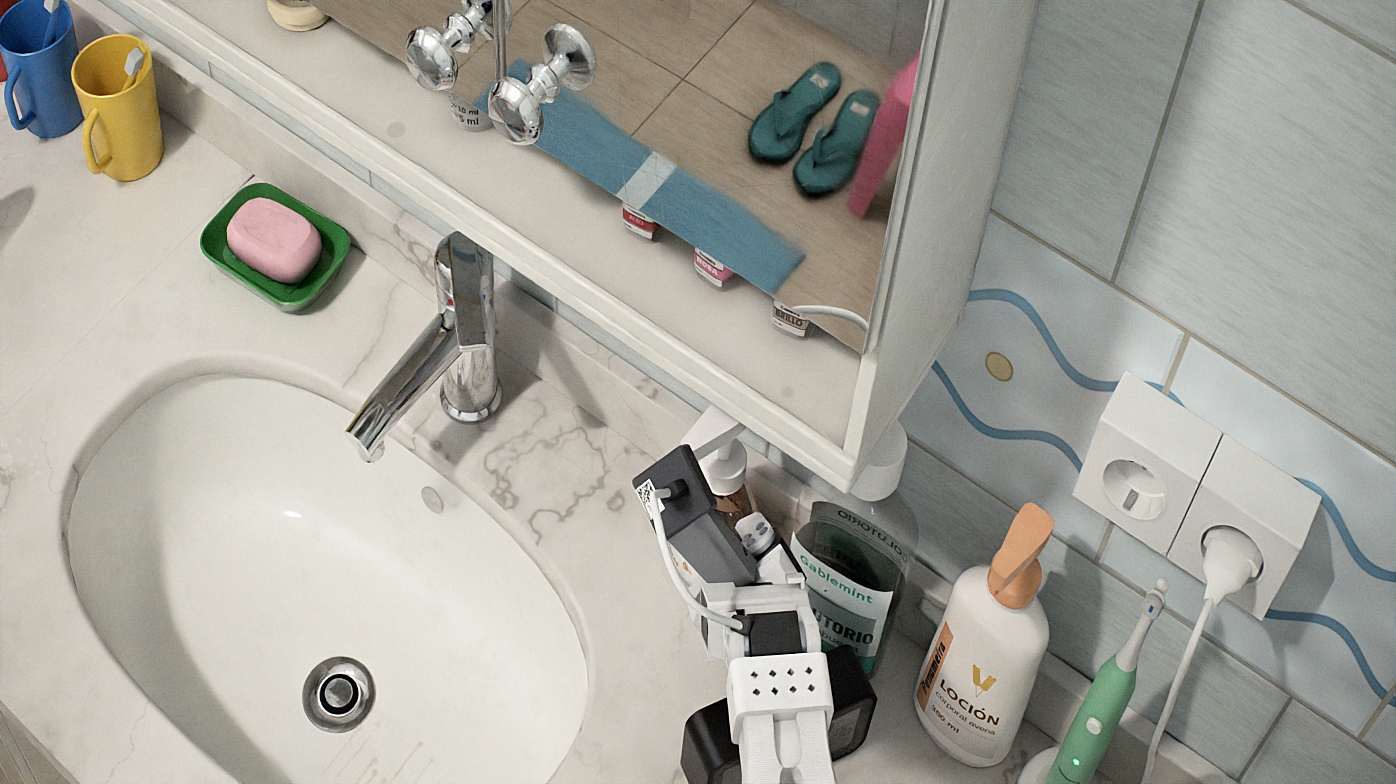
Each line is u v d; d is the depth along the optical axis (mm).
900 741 1100
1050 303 899
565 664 1230
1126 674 931
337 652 1314
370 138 995
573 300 944
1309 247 757
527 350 1267
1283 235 764
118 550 1309
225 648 1312
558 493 1217
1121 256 844
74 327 1303
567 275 934
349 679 1299
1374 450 796
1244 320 810
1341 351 777
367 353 1292
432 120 1025
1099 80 790
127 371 1277
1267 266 781
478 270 1136
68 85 1402
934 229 789
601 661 1135
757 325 931
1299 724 947
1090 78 793
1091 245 854
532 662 1279
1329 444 815
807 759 813
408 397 1152
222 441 1356
